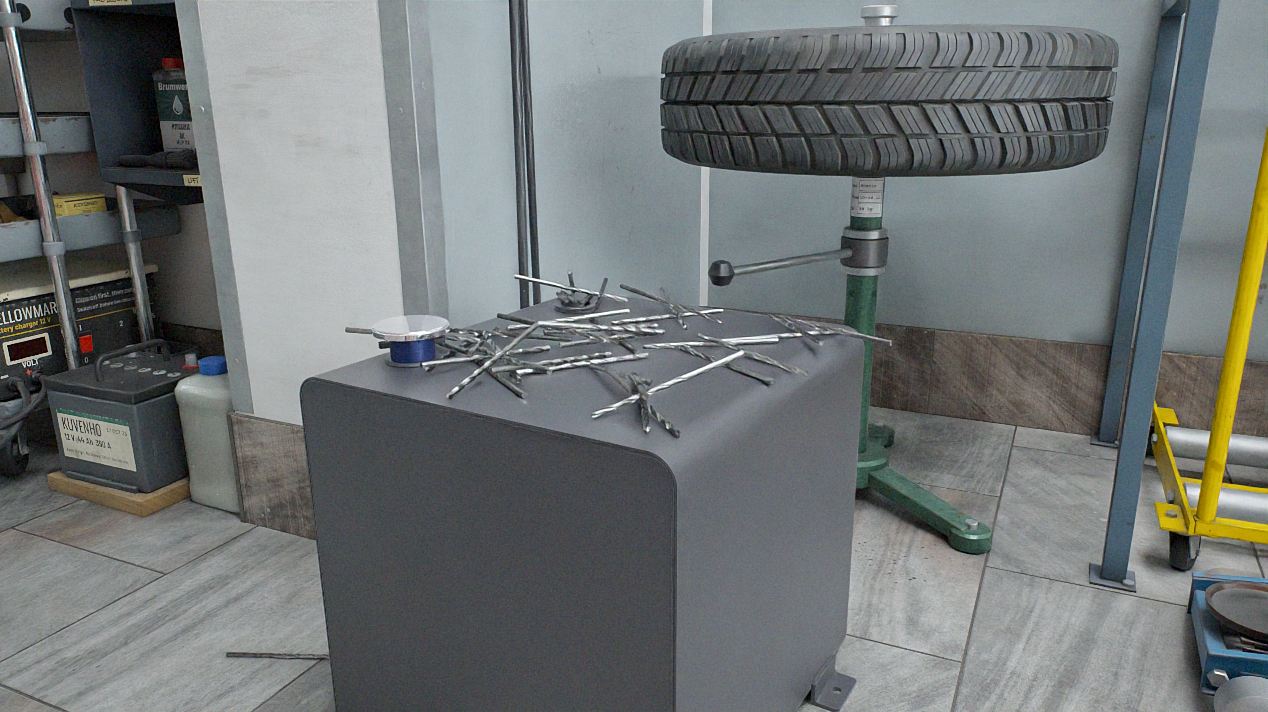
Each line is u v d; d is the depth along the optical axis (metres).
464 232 1.236
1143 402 1.172
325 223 1.223
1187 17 1.050
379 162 1.158
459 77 1.188
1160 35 1.528
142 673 1.073
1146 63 1.584
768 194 1.929
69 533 1.414
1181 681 1.045
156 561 1.327
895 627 1.150
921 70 1.055
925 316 1.854
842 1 1.768
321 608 1.202
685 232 1.938
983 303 1.800
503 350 0.828
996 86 1.058
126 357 1.609
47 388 1.514
